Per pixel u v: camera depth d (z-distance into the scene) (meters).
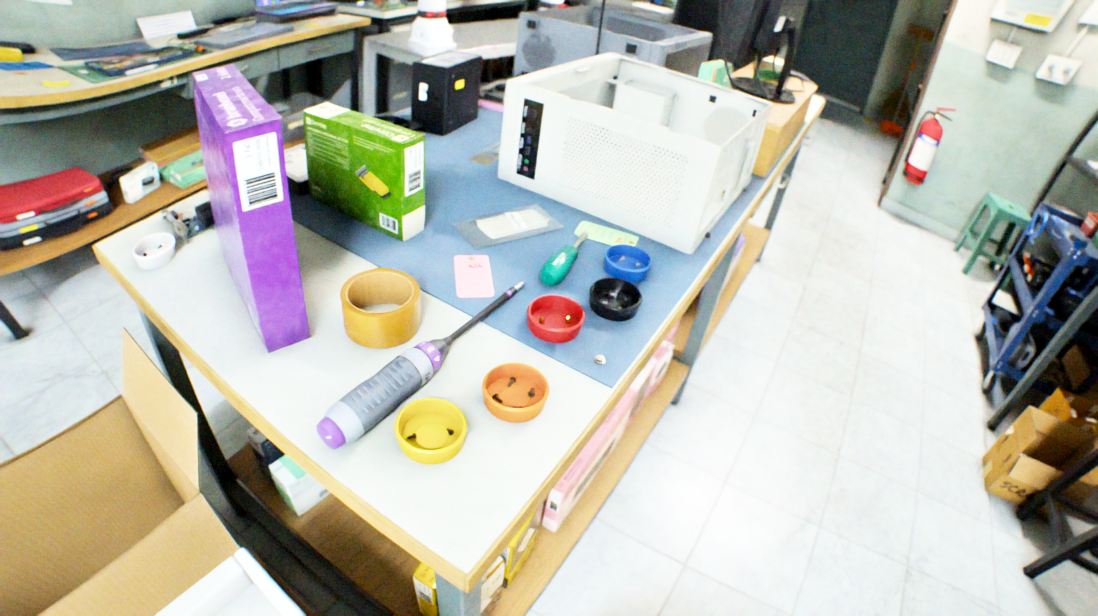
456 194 0.939
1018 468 1.396
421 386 0.593
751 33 1.104
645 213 0.889
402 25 2.468
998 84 2.512
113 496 0.817
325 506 1.077
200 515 0.682
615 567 1.244
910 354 2.067
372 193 0.785
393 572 0.991
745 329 2.049
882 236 2.927
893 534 1.368
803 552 1.314
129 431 0.816
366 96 2.361
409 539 0.451
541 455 0.544
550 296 0.713
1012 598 1.207
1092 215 1.765
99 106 1.400
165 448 0.723
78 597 0.541
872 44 4.973
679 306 0.774
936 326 2.267
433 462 0.513
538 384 0.611
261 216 0.500
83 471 0.750
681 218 0.860
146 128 2.099
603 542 1.295
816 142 4.124
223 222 0.590
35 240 1.482
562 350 0.668
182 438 0.686
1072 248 1.509
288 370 0.579
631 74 1.181
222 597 0.533
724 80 1.213
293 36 1.943
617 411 1.210
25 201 1.447
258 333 0.602
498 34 2.442
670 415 1.661
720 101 1.110
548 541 1.103
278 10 2.099
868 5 4.788
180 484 0.828
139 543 0.598
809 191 3.249
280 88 2.725
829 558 1.301
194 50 1.720
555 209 0.940
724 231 0.965
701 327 1.509
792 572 1.264
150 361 0.702
